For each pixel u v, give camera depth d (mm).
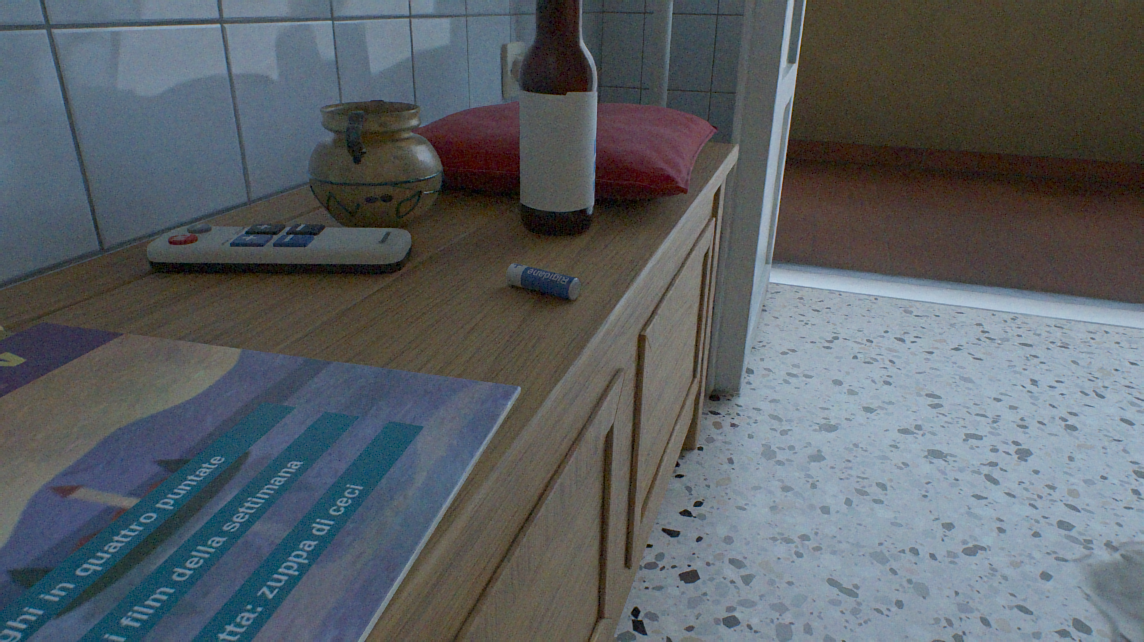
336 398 332
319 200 568
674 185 608
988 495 1019
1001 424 1194
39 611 215
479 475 286
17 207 464
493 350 389
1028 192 2707
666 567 879
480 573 340
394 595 228
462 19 981
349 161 541
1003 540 934
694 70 1535
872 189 2711
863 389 1295
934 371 1364
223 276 484
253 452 291
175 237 490
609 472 560
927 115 3027
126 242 544
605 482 565
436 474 280
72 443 295
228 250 482
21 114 458
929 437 1154
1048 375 1356
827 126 3165
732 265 1175
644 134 695
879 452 1113
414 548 242
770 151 1107
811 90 3133
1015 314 1624
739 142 1103
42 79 468
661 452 834
